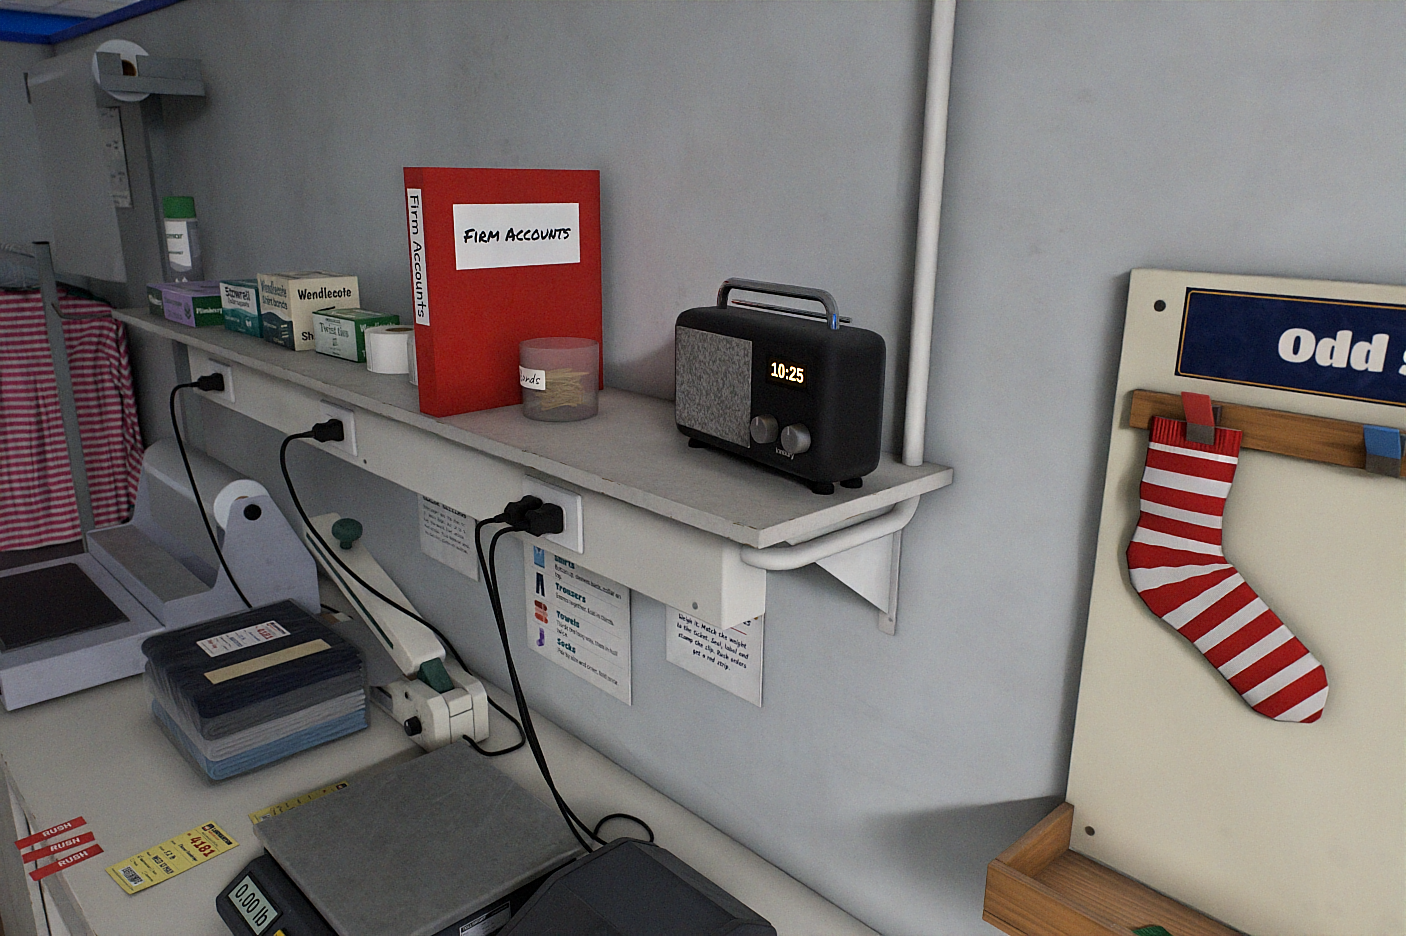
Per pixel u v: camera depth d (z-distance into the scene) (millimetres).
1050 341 969
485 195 1251
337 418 1546
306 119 2037
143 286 3033
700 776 1492
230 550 1973
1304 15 772
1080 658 1008
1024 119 948
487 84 1562
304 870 1243
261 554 2017
